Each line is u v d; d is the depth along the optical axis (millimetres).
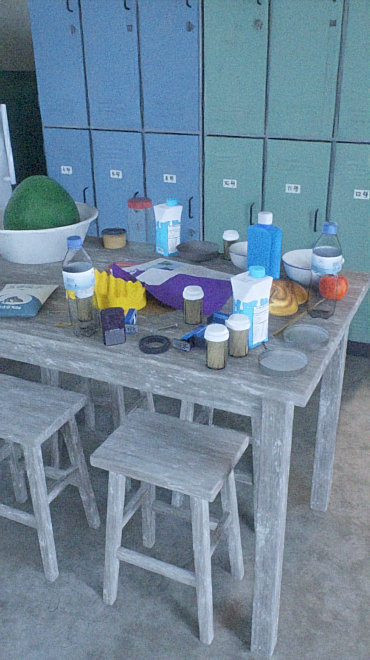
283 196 2539
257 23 2288
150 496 1596
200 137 2606
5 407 1543
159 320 1312
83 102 2762
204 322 1299
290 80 2344
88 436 1925
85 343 1216
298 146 2431
